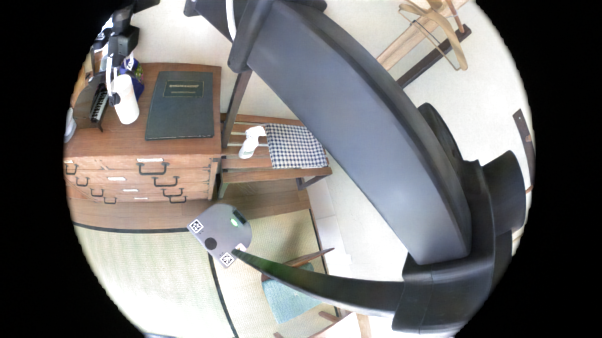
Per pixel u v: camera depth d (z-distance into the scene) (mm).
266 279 1010
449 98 553
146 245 723
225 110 934
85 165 272
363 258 967
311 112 87
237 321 774
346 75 66
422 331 52
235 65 91
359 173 89
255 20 67
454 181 79
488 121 403
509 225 56
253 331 776
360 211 1011
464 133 510
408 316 71
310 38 64
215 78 598
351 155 86
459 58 336
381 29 617
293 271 287
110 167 360
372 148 77
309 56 70
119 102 268
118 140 329
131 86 297
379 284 141
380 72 76
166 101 444
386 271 811
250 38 76
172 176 571
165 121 422
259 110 1022
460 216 65
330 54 64
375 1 474
